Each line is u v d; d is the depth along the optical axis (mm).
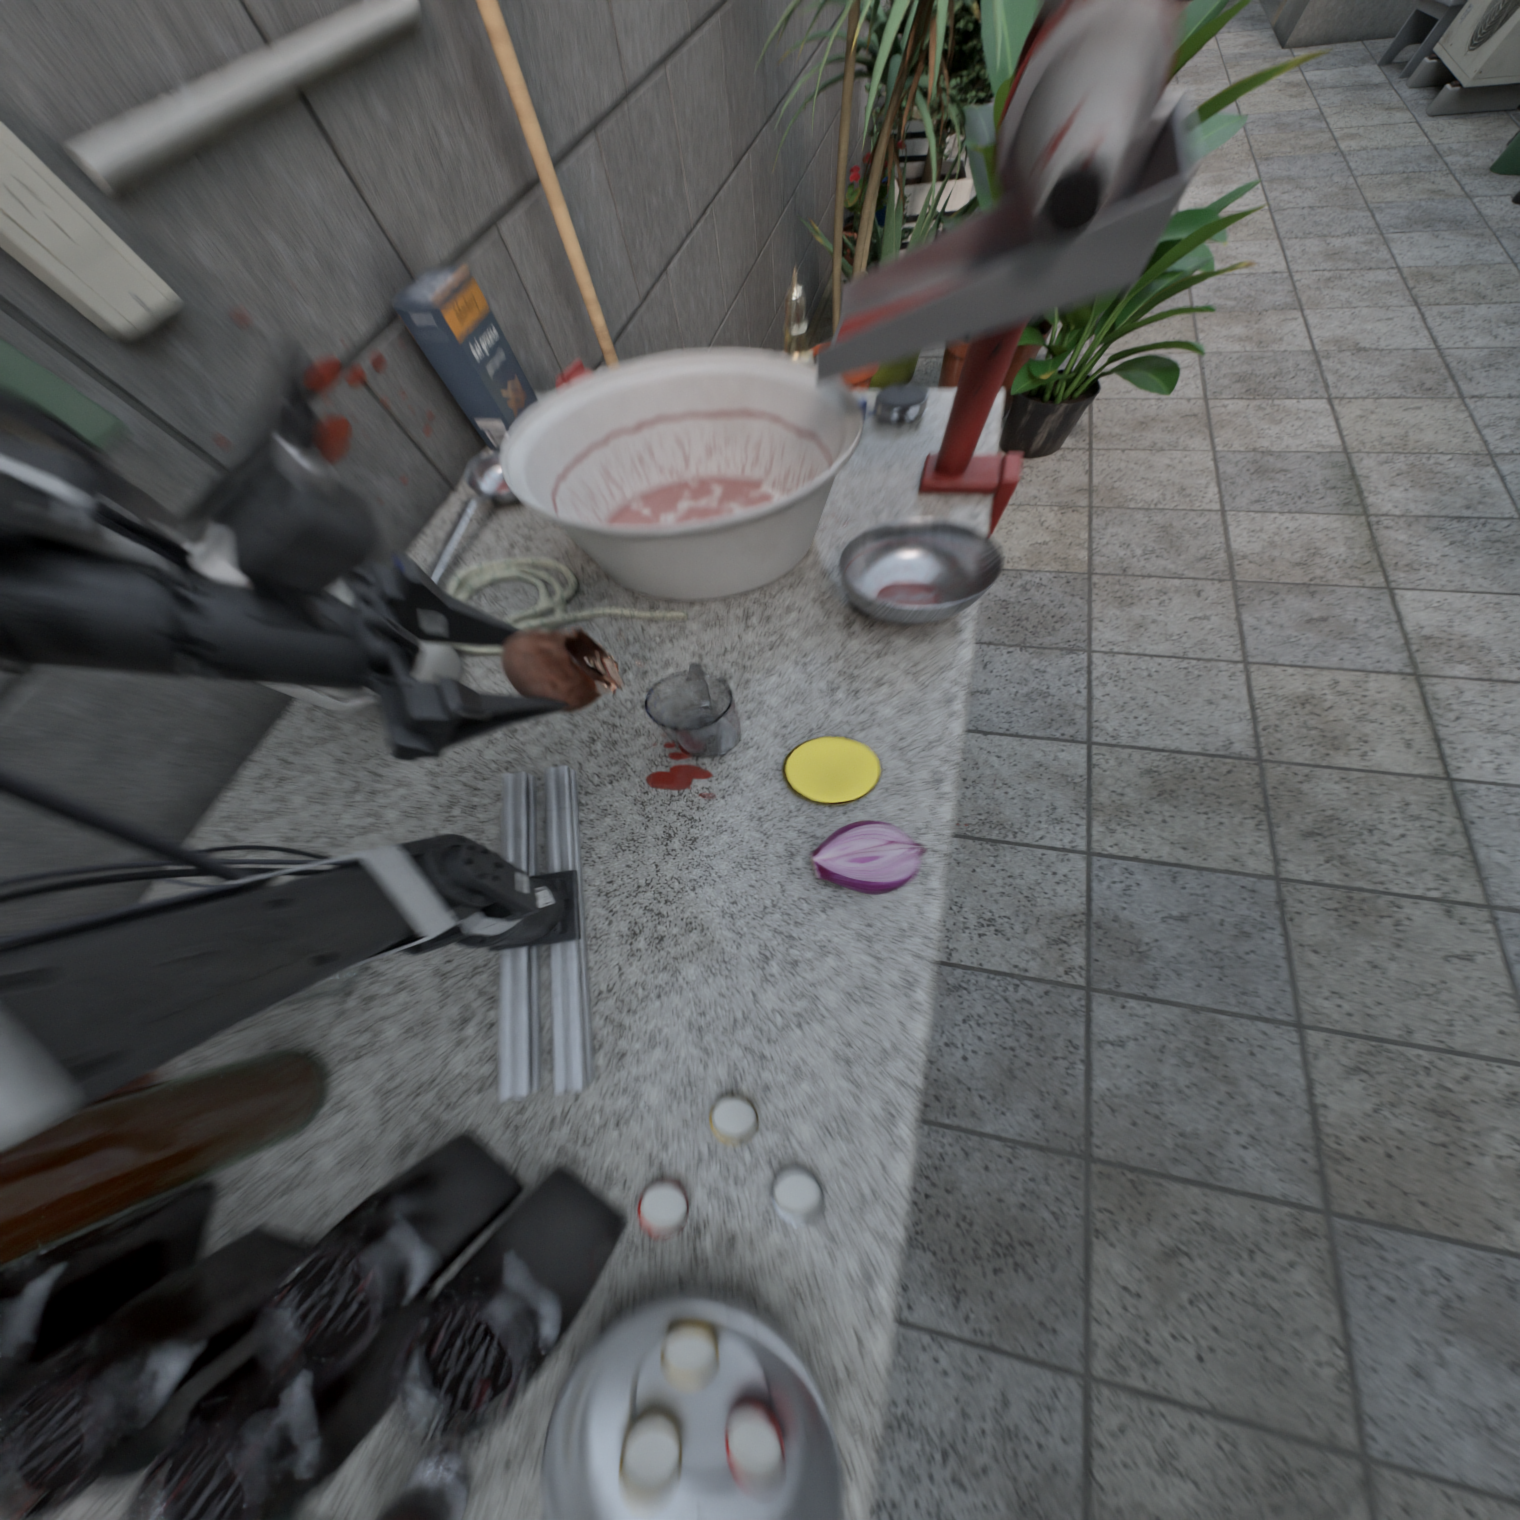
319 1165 321
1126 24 236
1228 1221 831
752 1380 256
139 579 174
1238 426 1645
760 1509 233
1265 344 1813
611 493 538
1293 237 2101
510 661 278
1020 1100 929
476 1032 346
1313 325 1832
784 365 448
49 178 292
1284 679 1240
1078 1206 857
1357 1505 696
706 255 1121
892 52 1156
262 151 387
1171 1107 902
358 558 171
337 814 433
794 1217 281
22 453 175
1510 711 1150
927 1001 327
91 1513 263
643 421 502
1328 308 1871
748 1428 246
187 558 184
